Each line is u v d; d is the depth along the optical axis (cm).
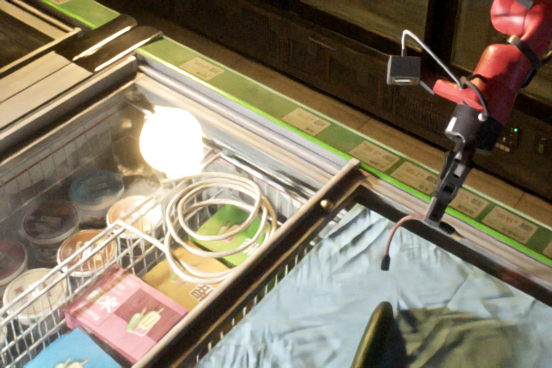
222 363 112.7
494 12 122.1
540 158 250.8
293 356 114.0
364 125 286.5
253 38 308.6
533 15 117.9
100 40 176.1
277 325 118.2
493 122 115.6
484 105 110.6
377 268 127.6
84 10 187.7
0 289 146.2
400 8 279.8
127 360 128.1
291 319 119.1
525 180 258.2
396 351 115.3
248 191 143.3
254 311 120.1
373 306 121.6
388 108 281.3
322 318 119.5
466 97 112.6
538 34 117.4
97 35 177.7
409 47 261.7
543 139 246.8
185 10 326.4
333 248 130.6
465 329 118.8
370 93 297.5
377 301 122.4
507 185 264.0
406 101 274.7
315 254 129.5
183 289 142.8
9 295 142.2
